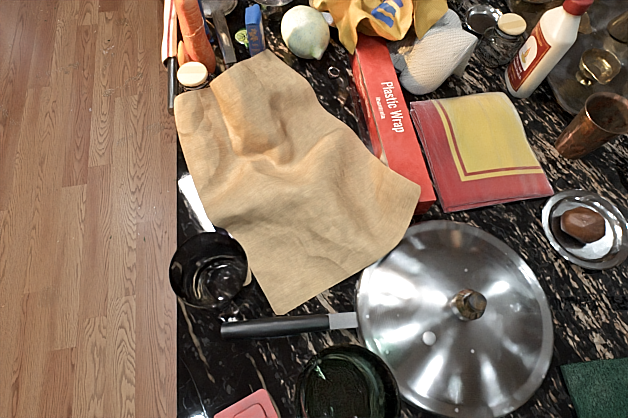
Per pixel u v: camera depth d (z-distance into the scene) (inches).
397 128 21.67
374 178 21.86
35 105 68.23
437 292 18.01
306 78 25.54
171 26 31.69
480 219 21.55
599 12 28.28
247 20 21.66
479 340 17.18
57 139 65.39
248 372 18.19
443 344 17.13
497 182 21.91
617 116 21.24
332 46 26.74
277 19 27.36
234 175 22.24
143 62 72.61
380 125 21.74
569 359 18.61
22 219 59.39
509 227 21.37
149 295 54.90
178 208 21.59
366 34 24.43
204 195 21.75
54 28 75.90
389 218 20.30
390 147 21.15
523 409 17.70
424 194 20.00
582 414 17.35
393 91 22.74
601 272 20.39
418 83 23.79
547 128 24.14
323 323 18.26
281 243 20.56
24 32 75.36
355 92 25.11
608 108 21.42
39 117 67.19
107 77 71.03
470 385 16.80
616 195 22.27
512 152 22.84
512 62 24.82
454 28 22.25
